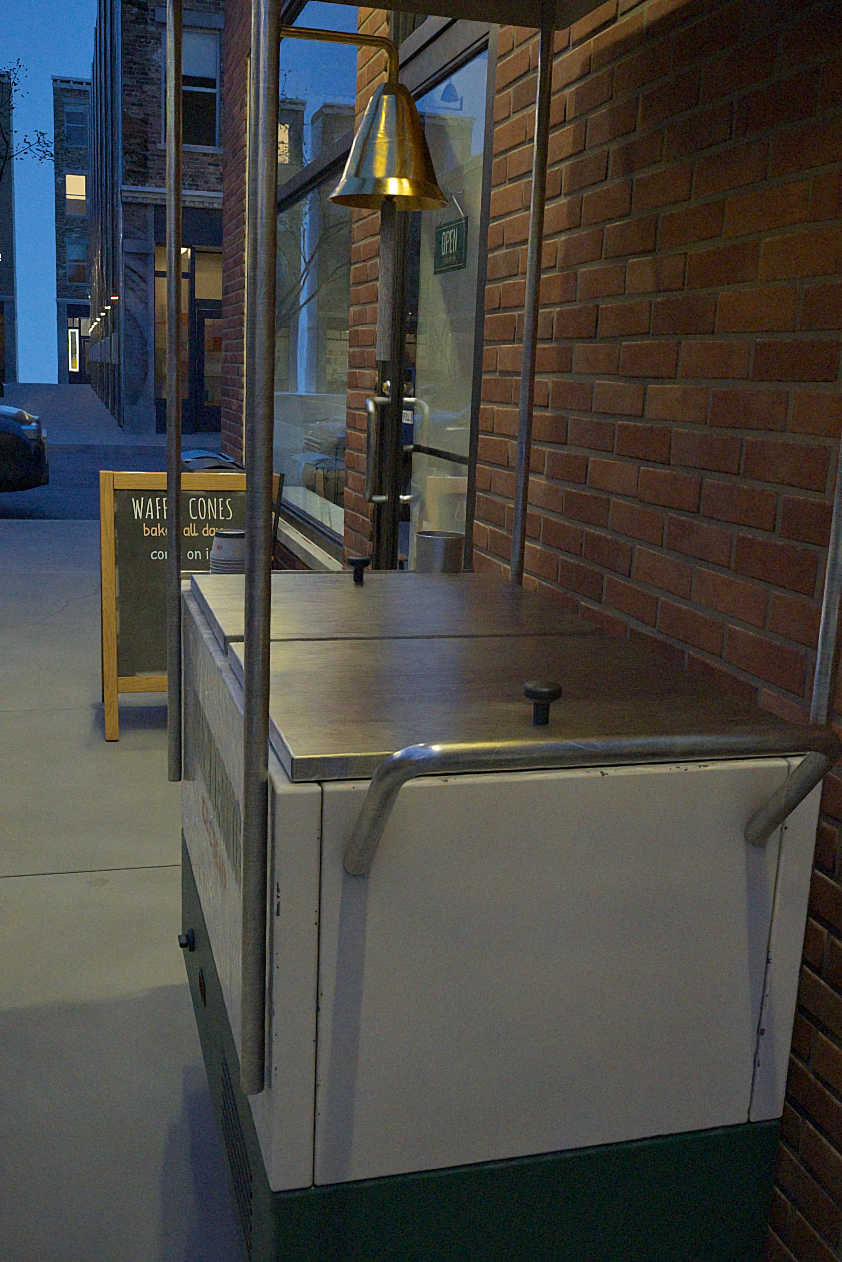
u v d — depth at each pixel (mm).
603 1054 1315
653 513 1980
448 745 1036
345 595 1991
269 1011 1221
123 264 21204
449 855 1212
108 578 4147
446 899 1222
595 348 2186
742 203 1694
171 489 2051
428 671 1508
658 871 1283
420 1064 1255
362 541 3978
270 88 1039
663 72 1913
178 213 1959
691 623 1863
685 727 1309
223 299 7421
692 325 1840
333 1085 1233
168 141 1935
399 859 1198
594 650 1663
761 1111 1393
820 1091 1555
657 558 1969
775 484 1636
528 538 2530
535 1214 1337
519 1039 1282
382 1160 1268
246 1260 1447
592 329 2192
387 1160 1270
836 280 1495
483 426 2783
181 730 2152
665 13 1900
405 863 1201
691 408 1851
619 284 2084
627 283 2051
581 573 2264
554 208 2352
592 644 1700
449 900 1223
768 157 1633
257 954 1209
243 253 6547
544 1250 1352
